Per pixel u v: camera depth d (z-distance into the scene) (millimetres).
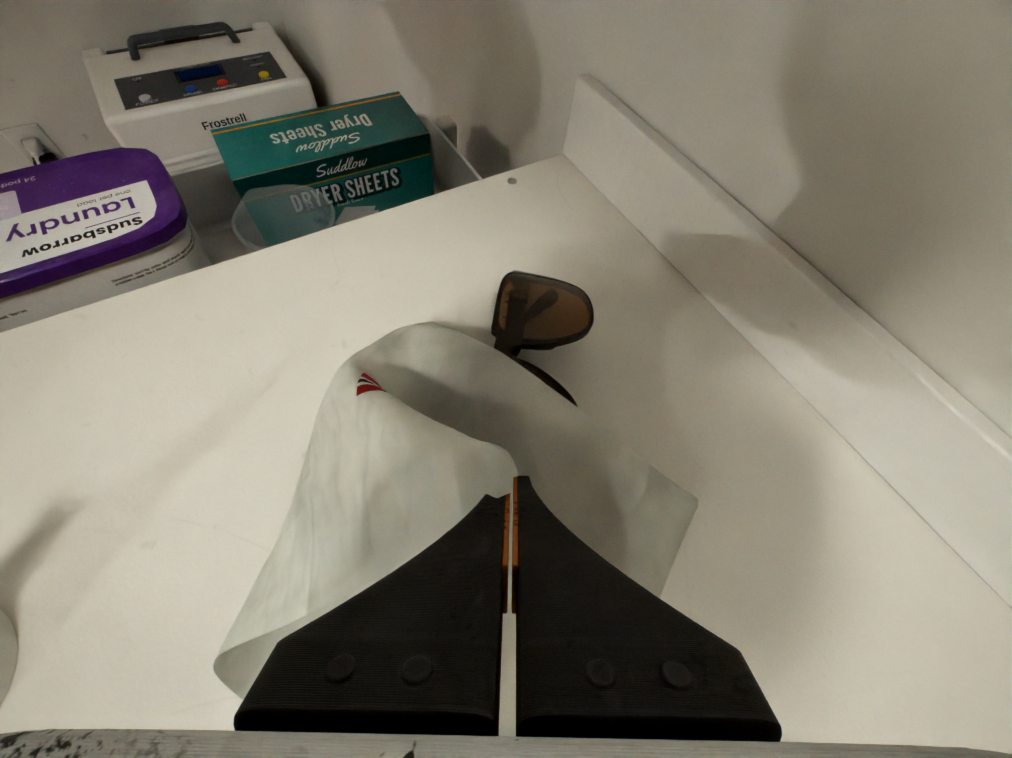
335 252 297
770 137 237
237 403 240
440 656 70
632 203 326
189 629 189
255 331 263
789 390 277
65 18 887
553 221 331
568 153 363
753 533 231
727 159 262
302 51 1034
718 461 249
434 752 51
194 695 179
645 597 84
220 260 449
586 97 319
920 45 174
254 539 209
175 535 206
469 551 97
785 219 249
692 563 221
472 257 306
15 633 183
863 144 203
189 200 434
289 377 250
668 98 278
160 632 188
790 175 236
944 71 172
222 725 175
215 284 276
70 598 191
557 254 315
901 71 182
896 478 245
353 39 712
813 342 252
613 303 298
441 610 79
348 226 310
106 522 206
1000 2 153
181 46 936
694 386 272
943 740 195
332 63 869
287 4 966
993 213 177
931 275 203
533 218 330
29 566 195
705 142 270
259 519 213
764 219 259
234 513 213
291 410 241
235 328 262
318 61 952
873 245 218
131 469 219
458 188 339
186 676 182
